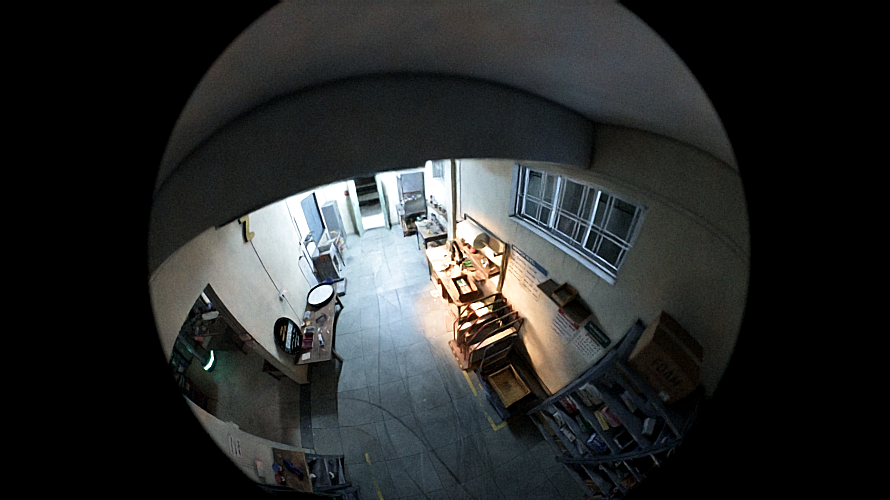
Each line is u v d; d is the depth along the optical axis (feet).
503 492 2.499
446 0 0.340
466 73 1.469
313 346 6.678
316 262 11.839
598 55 0.529
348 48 0.663
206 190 0.833
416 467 3.674
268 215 6.550
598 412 2.397
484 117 1.958
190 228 0.791
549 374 5.903
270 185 1.362
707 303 0.912
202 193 0.800
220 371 4.030
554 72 1.094
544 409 4.428
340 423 4.851
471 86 1.674
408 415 5.698
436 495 2.588
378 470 3.328
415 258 15.914
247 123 0.853
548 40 0.598
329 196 17.296
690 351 0.915
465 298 8.096
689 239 1.359
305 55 0.525
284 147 1.254
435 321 10.268
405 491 2.651
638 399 1.737
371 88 1.336
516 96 1.903
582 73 0.913
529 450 3.951
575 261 4.348
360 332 9.431
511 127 2.150
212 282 2.473
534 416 4.991
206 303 7.495
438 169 14.422
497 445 4.408
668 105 0.522
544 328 6.035
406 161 1.937
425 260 15.610
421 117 1.720
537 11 0.328
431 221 15.658
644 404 1.545
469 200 9.589
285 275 7.542
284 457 1.541
